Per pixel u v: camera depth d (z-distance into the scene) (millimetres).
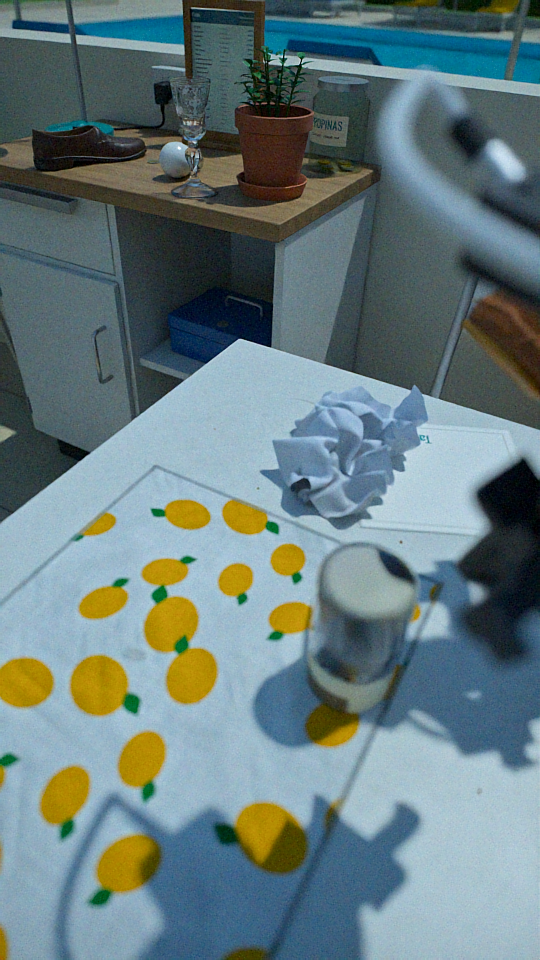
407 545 523
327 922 316
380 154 1244
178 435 630
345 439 582
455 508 559
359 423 580
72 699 405
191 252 1386
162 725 394
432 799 365
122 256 1192
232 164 1209
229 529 529
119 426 1464
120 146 1189
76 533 520
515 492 198
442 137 1170
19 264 1317
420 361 1462
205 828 348
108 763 374
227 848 341
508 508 195
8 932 307
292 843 344
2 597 468
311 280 1140
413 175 142
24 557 499
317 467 549
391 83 1161
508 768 381
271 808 357
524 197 176
